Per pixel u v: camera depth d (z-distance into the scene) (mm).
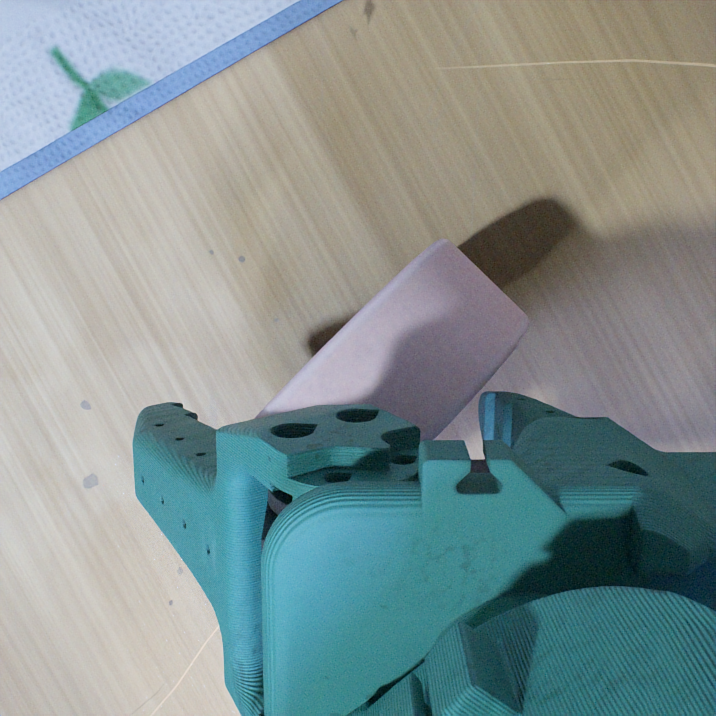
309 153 237
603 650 82
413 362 174
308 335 243
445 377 175
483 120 230
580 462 118
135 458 175
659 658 78
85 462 256
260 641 145
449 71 230
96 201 247
